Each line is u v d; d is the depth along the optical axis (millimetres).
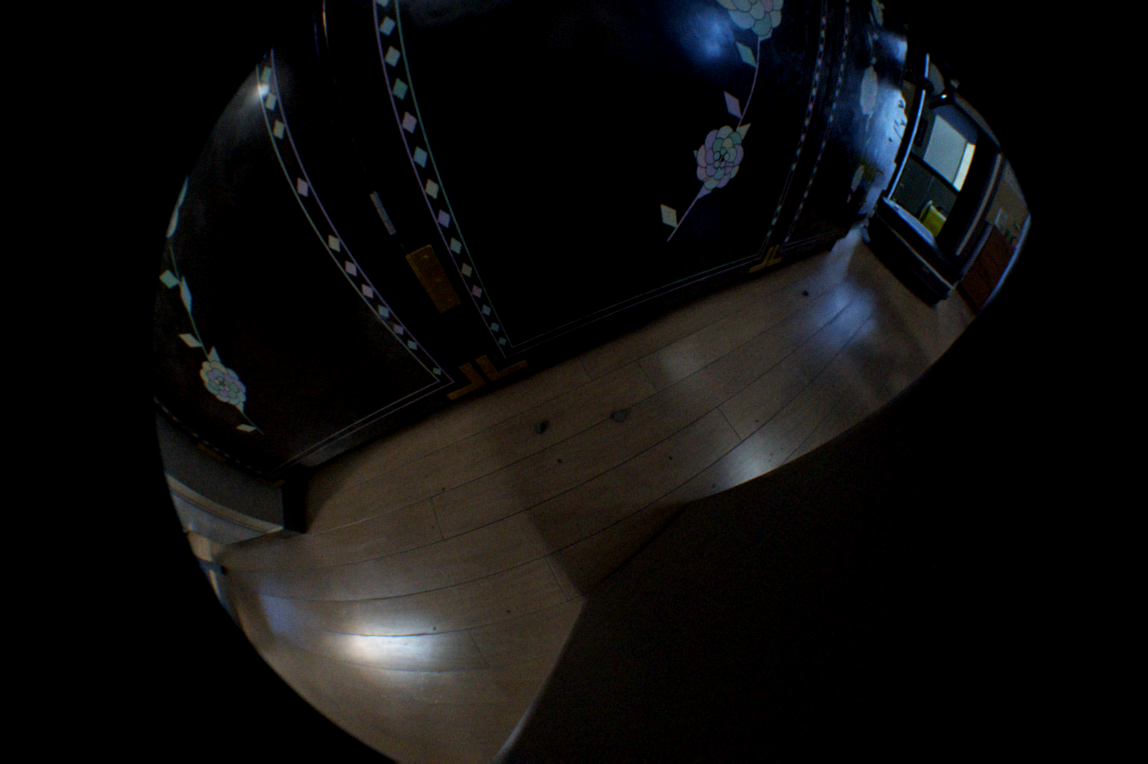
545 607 262
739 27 99
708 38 113
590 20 88
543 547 313
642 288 371
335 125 69
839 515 55
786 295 578
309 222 103
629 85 147
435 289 217
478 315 269
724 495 218
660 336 511
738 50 125
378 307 194
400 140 109
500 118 135
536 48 99
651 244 311
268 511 179
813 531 62
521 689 172
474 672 180
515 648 219
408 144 115
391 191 133
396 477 358
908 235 542
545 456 390
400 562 275
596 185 218
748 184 292
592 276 309
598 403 438
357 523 298
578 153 185
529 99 132
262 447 169
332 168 90
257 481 183
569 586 281
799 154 272
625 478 369
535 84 123
